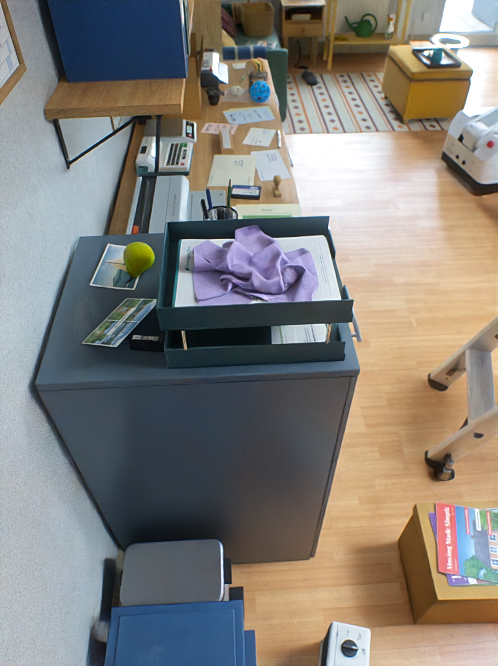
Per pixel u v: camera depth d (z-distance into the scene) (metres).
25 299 0.949
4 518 0.820
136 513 1.357
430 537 1.456
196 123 2.087
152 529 1.440
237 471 1.213
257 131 2.027
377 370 2.263
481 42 5.337
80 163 1.340
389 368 2.270
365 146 3.757
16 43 0.912
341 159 3.619
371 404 2.135
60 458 1.095
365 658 1.288
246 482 1.257
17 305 0.912
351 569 1.671
